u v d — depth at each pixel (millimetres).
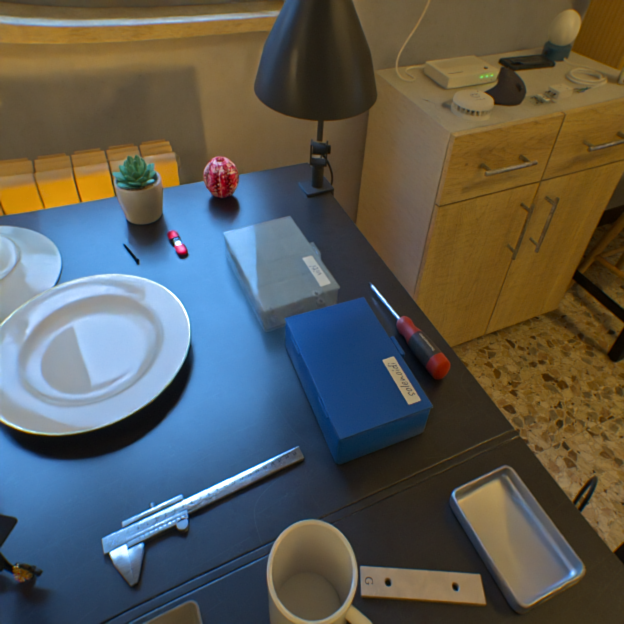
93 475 572
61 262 819
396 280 844
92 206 939
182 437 612
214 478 578
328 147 977
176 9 1185
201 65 1235
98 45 1120
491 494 582
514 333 1912
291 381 681
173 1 1200
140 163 864
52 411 604
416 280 1457
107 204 947
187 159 1358
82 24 1061
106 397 632
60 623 474
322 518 555
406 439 629
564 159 1397
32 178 1108
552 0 1584
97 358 680
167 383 636
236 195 998
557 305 1883
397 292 823
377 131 1484
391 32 1404
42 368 663
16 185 1098
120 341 704
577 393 1728
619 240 2385
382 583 506
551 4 1591
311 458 602
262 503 561
